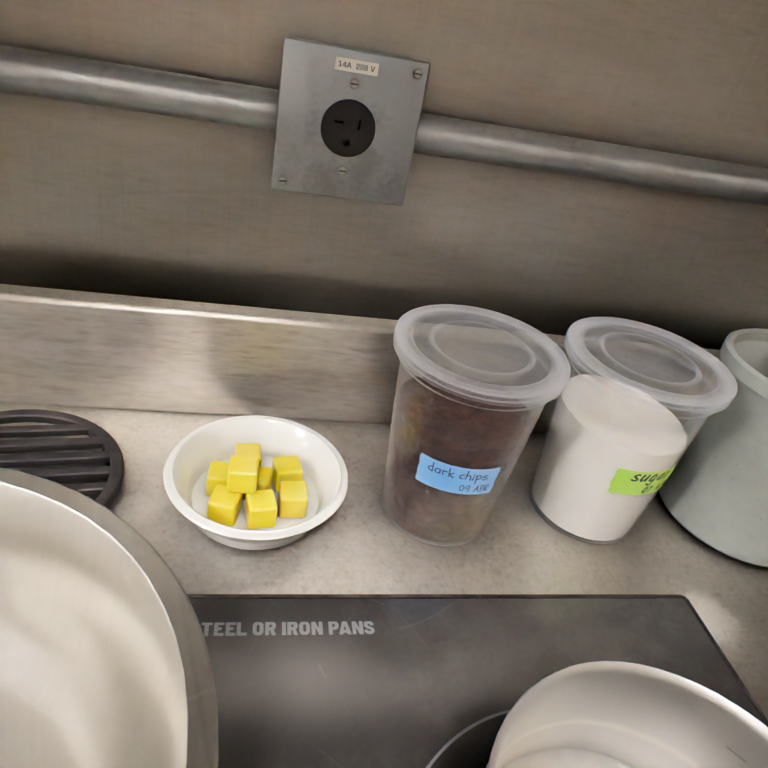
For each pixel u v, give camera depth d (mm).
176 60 445
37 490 217
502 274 573
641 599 442
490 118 495
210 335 501
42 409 511
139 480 462
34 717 214
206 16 433
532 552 468
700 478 497
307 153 451
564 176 529
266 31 442
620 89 496
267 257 534
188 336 498
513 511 503
